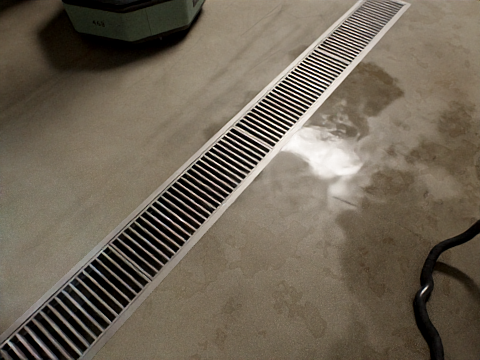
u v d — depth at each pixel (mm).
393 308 780
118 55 1276
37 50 1290
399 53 1293
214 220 900
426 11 1452
